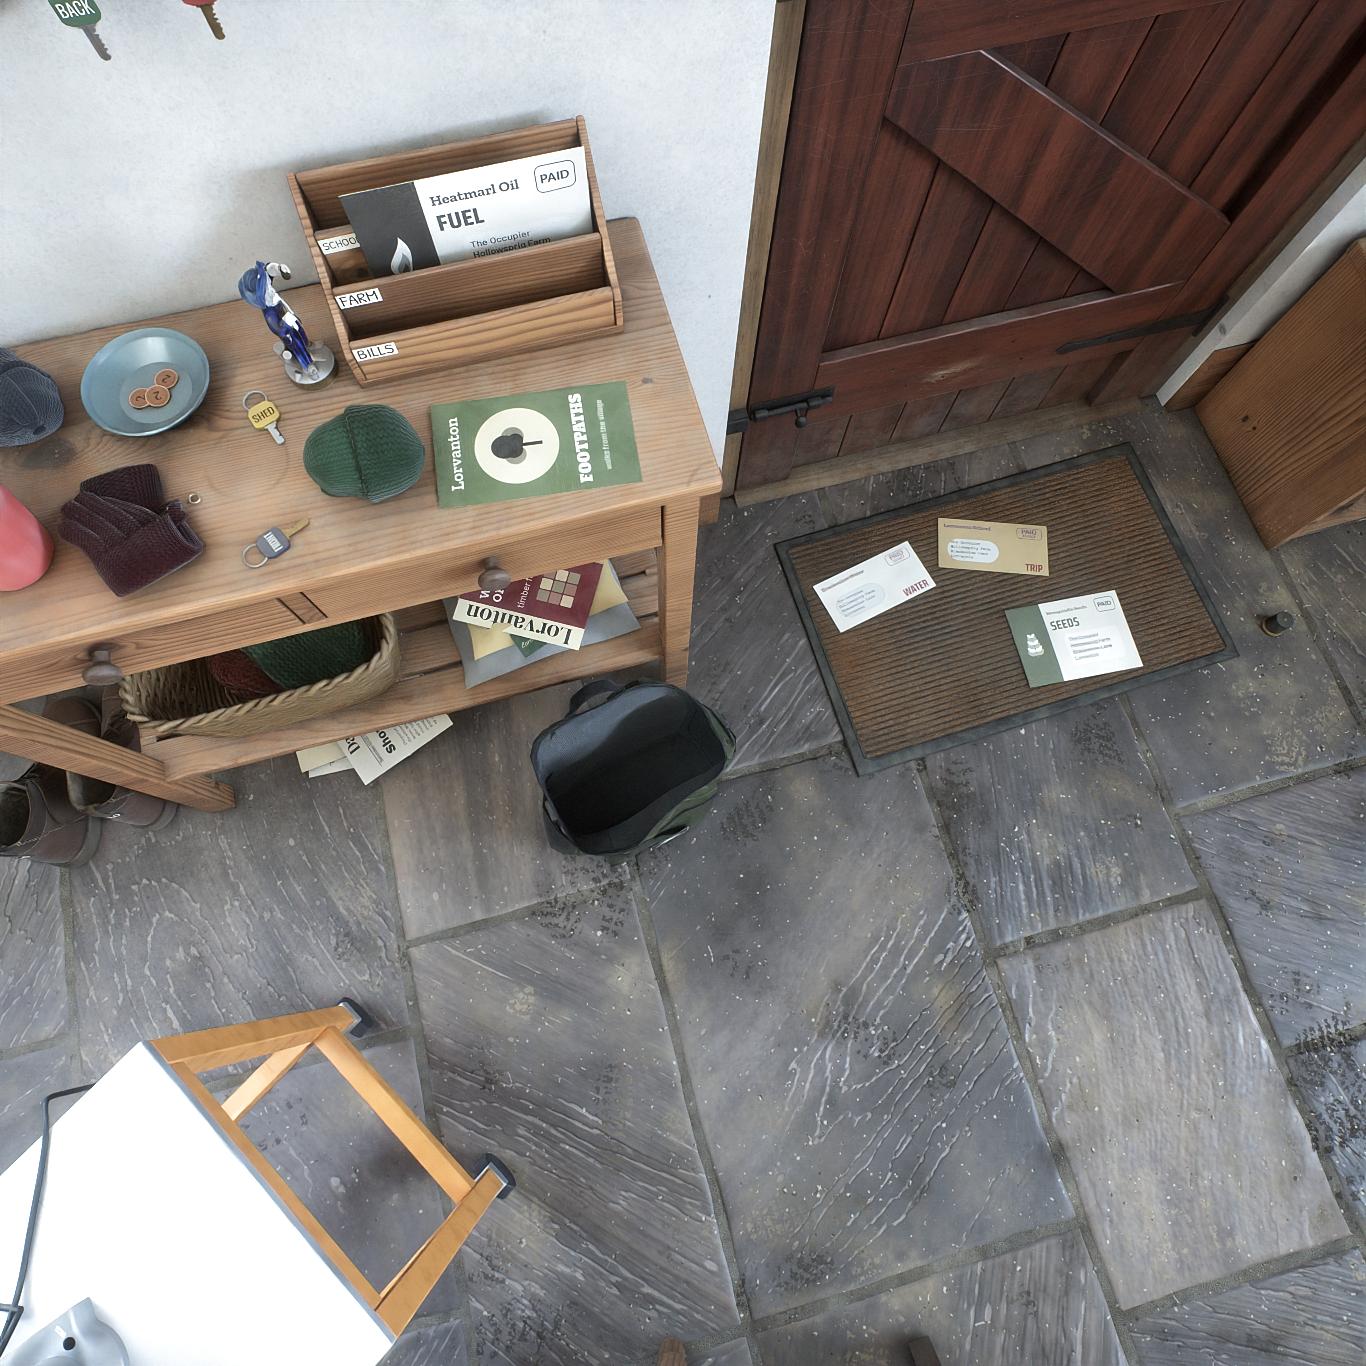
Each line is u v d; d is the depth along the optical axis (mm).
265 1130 1438
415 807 1597
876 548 1753
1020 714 1652
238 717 1273
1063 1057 1480
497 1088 1459
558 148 860
